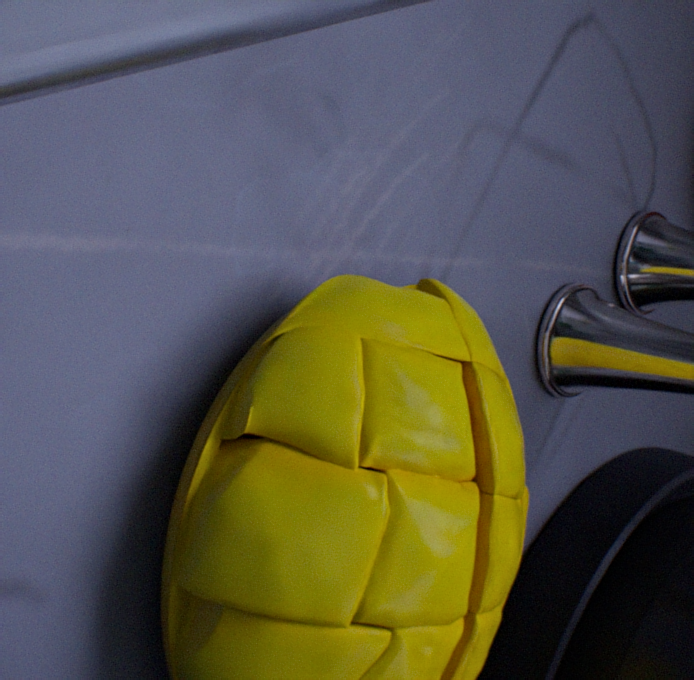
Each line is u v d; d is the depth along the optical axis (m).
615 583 0.234
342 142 0.176
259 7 0.153
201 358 0.158
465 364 0.167
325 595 0.138
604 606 0.230
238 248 0.161
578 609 0.221
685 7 0.271
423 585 0.144
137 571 0.153
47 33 0.127
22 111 0.130
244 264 0.162
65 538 0.143
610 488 0.252
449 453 0.151
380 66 0.181
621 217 0.258
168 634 0.145
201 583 0.138
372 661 0.143
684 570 0.232
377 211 0.185
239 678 0.139
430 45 0.191
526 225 0.225
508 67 0.212
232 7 0.149
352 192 0.180
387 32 0.182
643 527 0.251
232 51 0.155
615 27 0.244
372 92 0.180
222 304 0.160
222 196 0.157
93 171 0.139
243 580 0.137
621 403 0.271
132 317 0.147
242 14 0.151
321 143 0.172
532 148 0.223
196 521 0.141
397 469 0.148
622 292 0.259
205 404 0.160
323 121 0.172
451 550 0.147
